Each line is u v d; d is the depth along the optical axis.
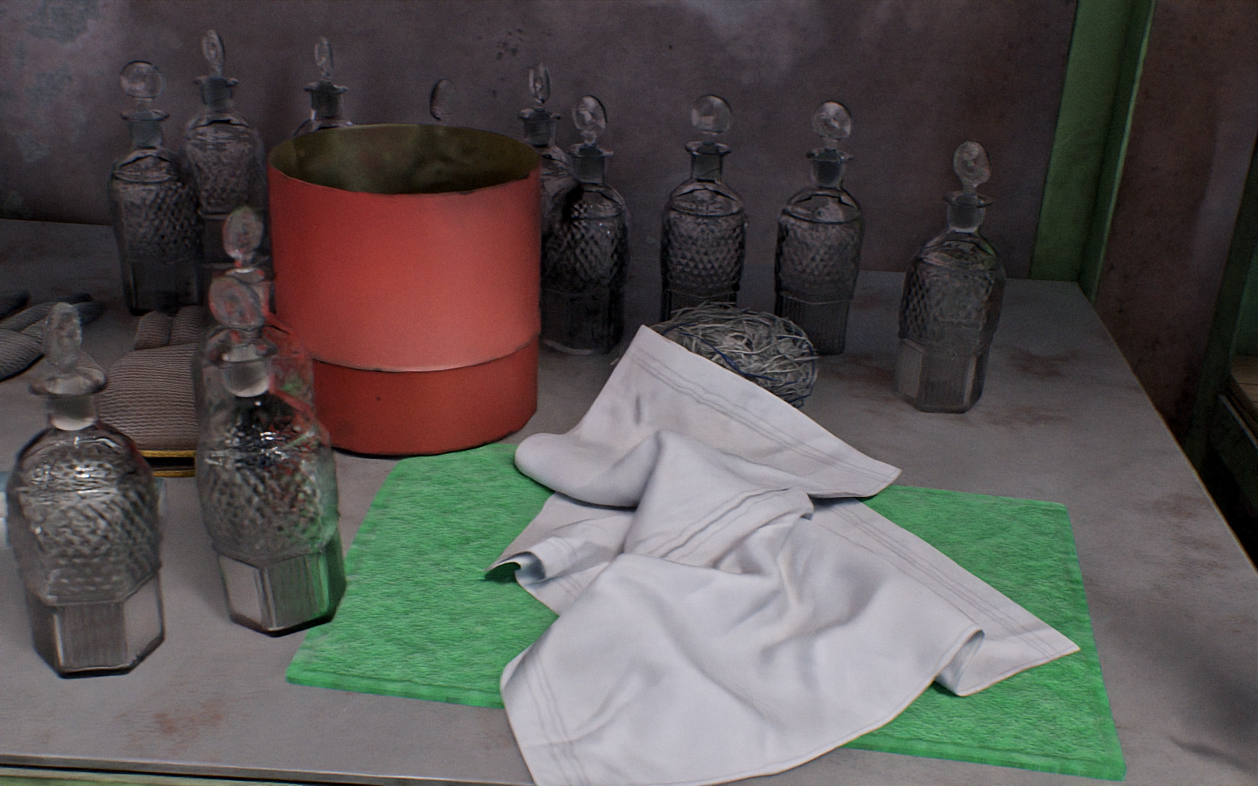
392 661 0.730
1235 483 1.325
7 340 0.997
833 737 0.689
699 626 0.731
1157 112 1.252
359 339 0.882
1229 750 0.704
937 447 0.964
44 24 1.265
